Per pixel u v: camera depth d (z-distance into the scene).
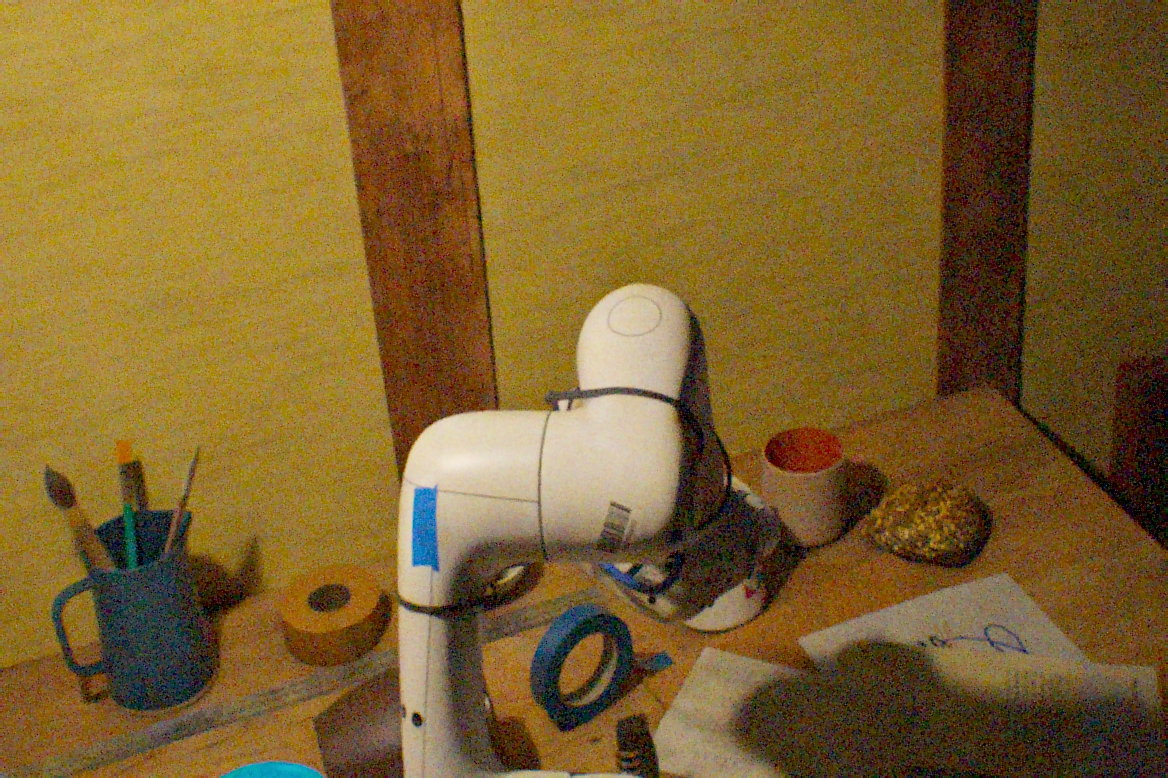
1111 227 1.913
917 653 1.579
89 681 1.648
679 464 1.003
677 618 1.241
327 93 1.553
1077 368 1.981
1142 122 1.868
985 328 1.902
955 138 1.787
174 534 1.552
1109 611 1.613
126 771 1.546
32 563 1.646
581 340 1.077
